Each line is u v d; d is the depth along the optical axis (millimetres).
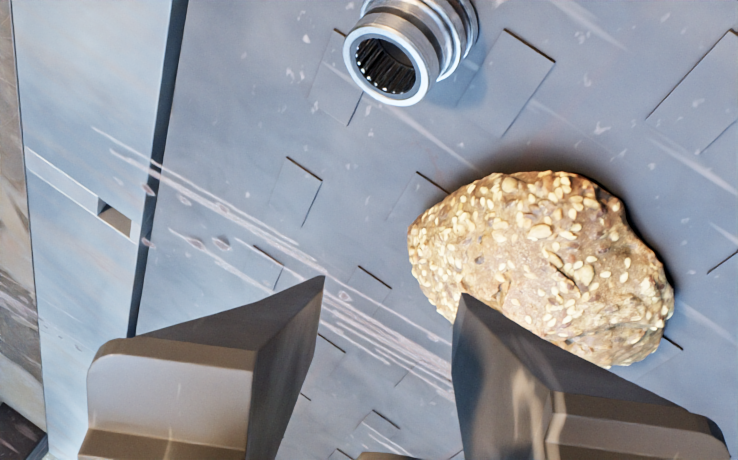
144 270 785
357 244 548
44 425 1352
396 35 365
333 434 780
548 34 364
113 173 653
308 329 223
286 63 464
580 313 426
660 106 358
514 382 188
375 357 639
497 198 419
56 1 535
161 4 484
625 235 409
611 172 398
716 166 366
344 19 419
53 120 644
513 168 429
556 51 368
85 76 578
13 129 690
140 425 183
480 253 433
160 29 500
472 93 408
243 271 651
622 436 165
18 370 1202
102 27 529
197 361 173
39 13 554
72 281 855
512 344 196
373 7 376
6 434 1374
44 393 1222
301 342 218
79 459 181
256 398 184
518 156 422
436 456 700
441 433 668
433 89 421
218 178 580
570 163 408
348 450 787
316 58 449
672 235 405
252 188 567
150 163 616
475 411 214
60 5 536
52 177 713
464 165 446
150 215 695
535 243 414
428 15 368
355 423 738
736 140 352
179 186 615
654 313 424
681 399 486
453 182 460
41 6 548
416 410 663
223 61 491
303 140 503
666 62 344
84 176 682
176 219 652
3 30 592
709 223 389
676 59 341
